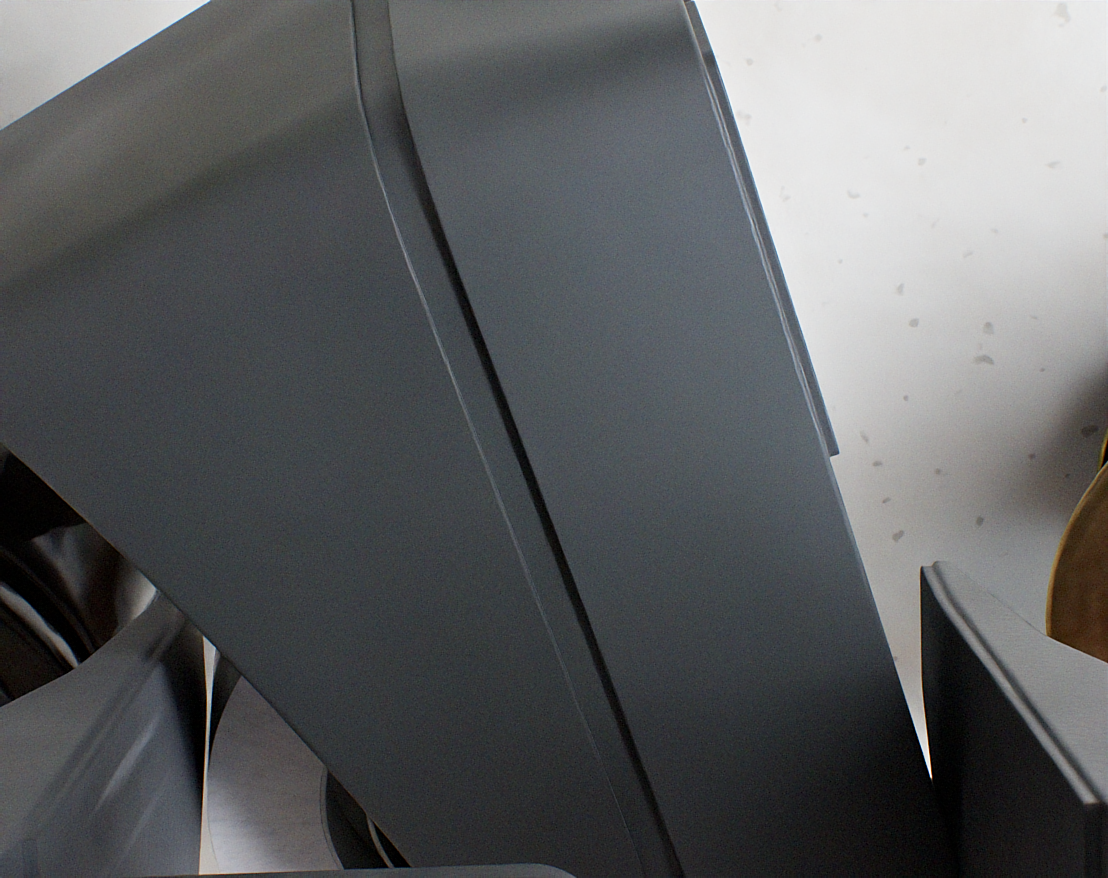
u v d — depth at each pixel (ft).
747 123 1.174
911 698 1.330
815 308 1.220
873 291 1.218
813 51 1.160
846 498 1.271
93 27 1.134
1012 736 0.775
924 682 0.917
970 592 0.876
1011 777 0.779
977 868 0.832
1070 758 0.725
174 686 0.863
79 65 1.141
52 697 0.804
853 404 1.246
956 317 1.227
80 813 0.742
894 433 1.255
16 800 0.720
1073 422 1.258
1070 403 1.253
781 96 1.169
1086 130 1.186
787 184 1.189
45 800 0.722
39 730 0.775
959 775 0.853
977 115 1.179
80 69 1.142
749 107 1.170
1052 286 1.223
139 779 0.812
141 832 0.813
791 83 1.166
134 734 0.807
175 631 0.871
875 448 1.258
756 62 1.160
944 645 0.867
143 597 1.085
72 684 0.815
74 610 1.050
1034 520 1.283
